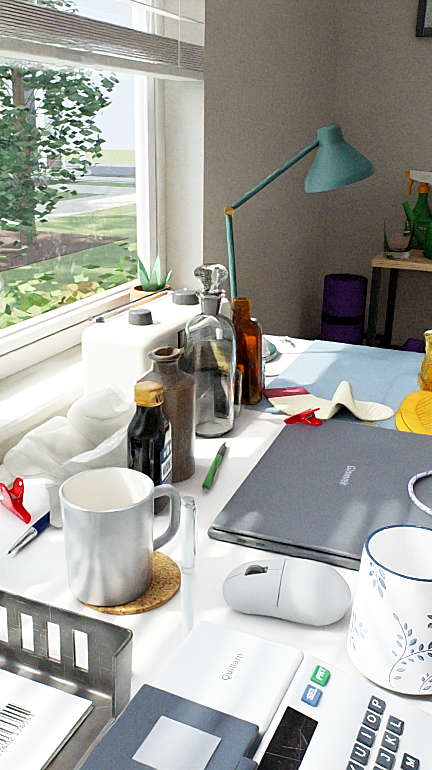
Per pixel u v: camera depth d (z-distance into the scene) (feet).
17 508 2.556
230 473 2.878
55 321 3.760
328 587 1.994
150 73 3.852
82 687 1.752
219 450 3.010
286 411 3.470
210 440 3.178
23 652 1.811
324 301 6.996
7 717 1.648
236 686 1.559
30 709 1.672
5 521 2.510
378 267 6.500
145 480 2.115
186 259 4.866
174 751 1.369
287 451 2.931
